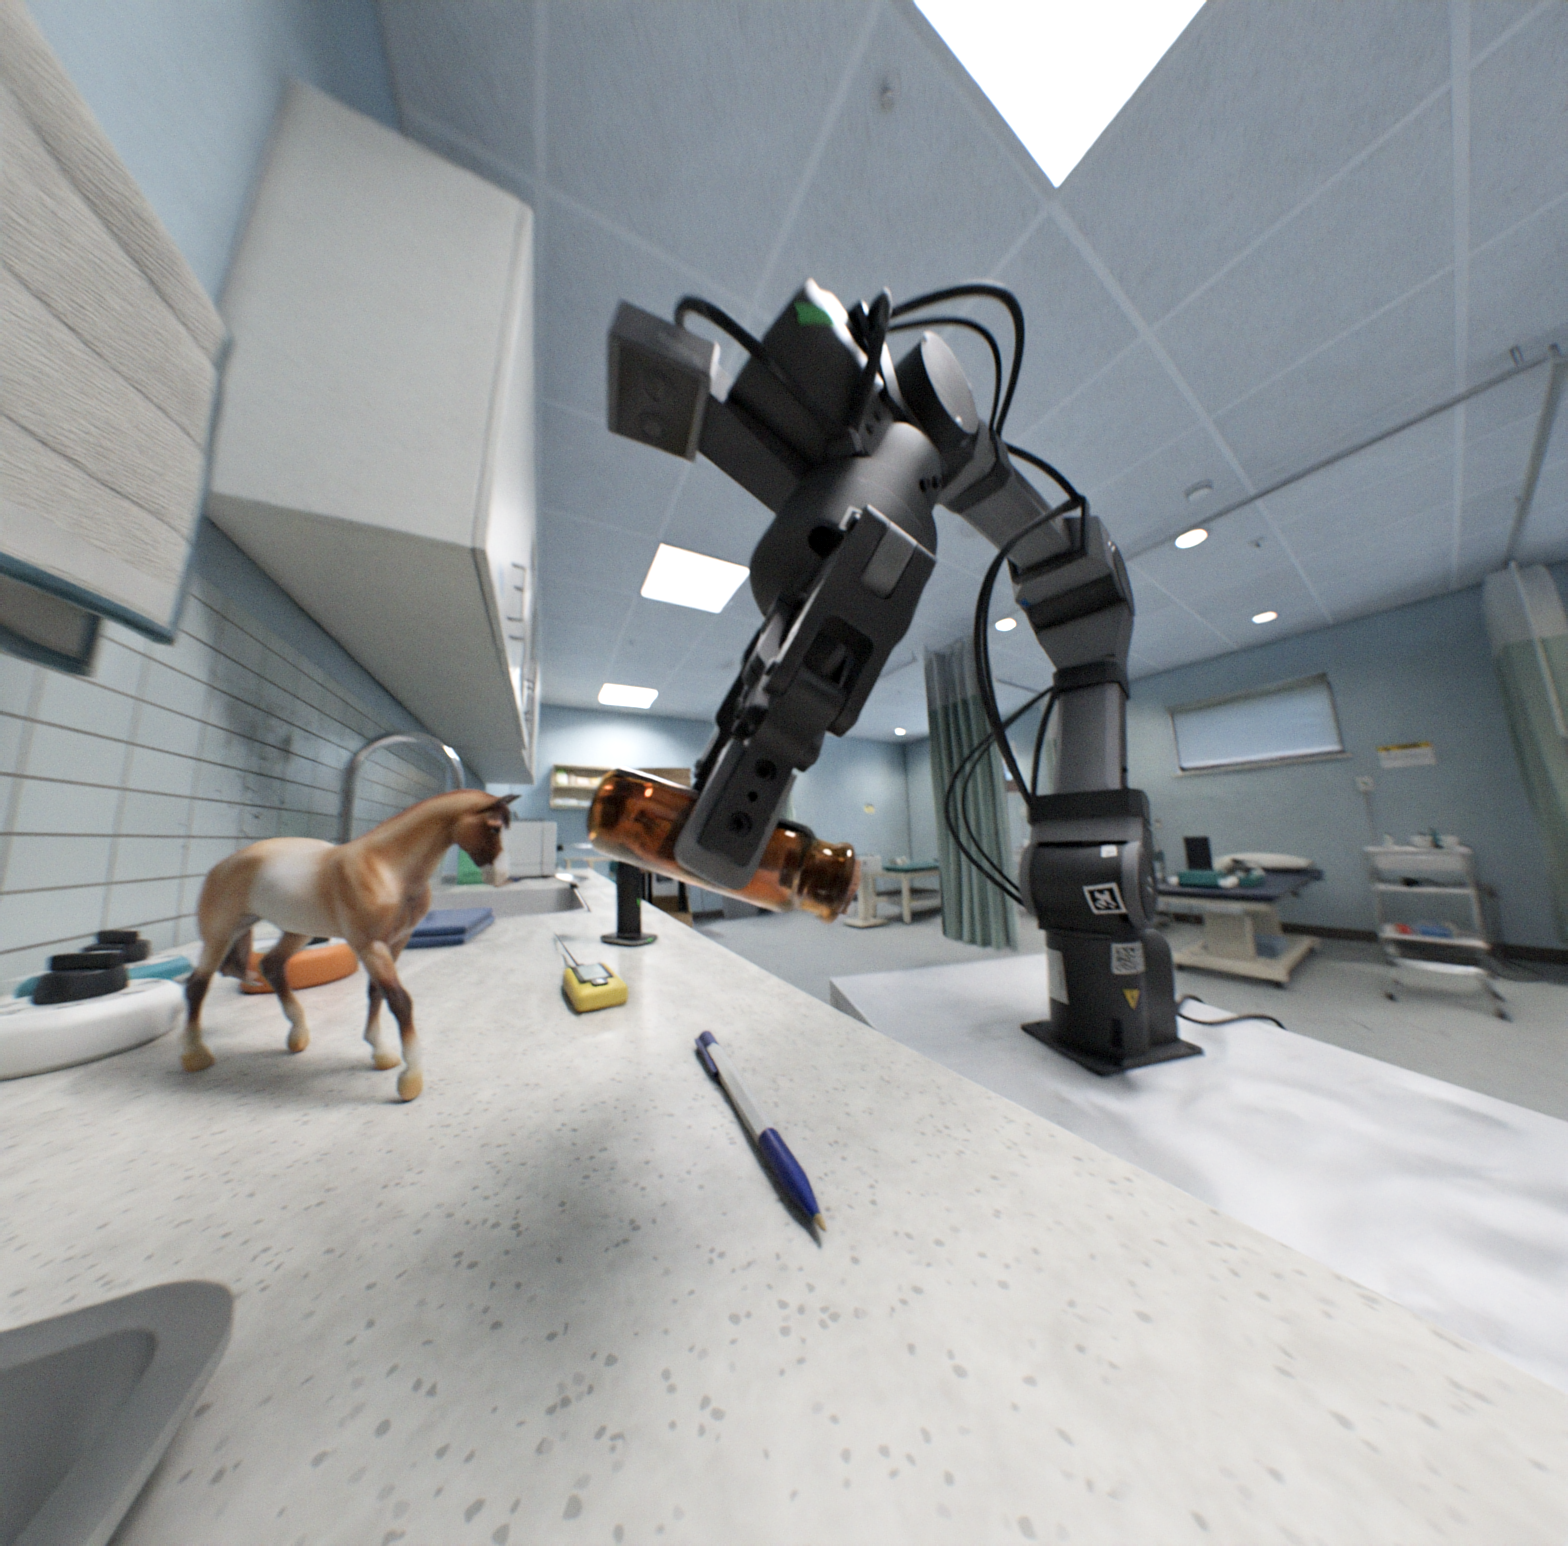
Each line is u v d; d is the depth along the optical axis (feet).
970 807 10.324
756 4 2.322
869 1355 0.286
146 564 0.907
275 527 1.649
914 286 3.842
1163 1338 0.281
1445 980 7.255
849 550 0.344
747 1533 0.203
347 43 2.038
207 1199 0.411
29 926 1.031
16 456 0.694
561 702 16.252
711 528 7.290
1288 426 5.132
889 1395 0.262
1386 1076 0.748
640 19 2.360
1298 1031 5.947
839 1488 0.219
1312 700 11.120
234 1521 0.200
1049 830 1.108
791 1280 0.346
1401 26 2.279
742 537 7.553
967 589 9.298
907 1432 0.242
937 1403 0.256
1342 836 10.342
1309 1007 6.688
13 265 0.661
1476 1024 5.634
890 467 0.522
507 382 2.033
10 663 0.971
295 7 1.658
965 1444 0.235
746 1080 0.676
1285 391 4.684
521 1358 0.286
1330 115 2.656
